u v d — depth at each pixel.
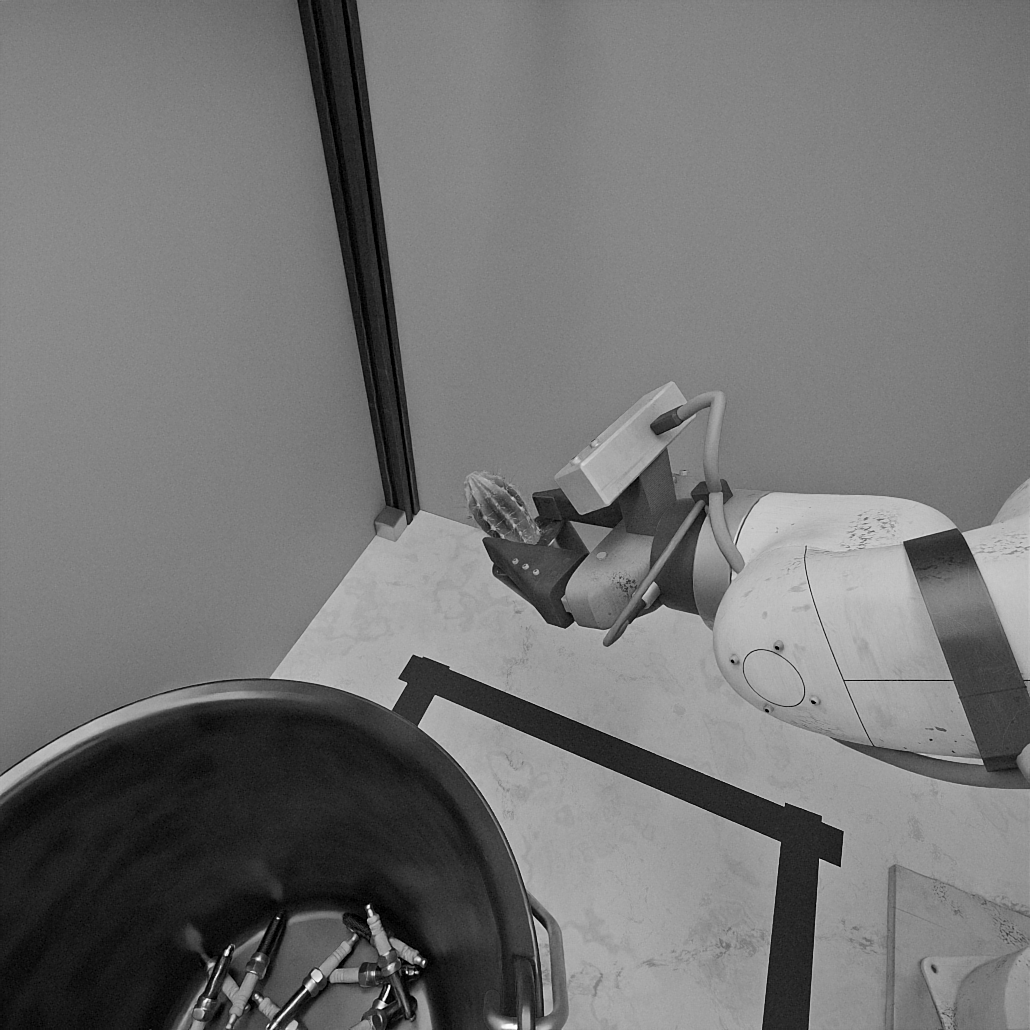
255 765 0.415
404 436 0.746
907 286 0.457
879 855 0.567
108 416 0.415
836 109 0.407
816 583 0.244
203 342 0.470
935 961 0.500
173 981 0.475
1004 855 0.568
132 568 0.469
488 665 0.691
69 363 0.381
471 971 0.375
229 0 0.411
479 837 0.328
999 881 0.554
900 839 0.576
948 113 0.388
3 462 0.362
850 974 0.509
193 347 0.463
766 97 0.417
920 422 0.516
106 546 0.442
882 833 0.579
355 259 0.592
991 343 0.460
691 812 0.591
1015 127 0.381
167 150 0.401
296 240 0.530
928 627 0.213
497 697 0.666
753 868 0.560
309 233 0.543
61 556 0.412
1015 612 0.196
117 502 0.440
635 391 0.600
